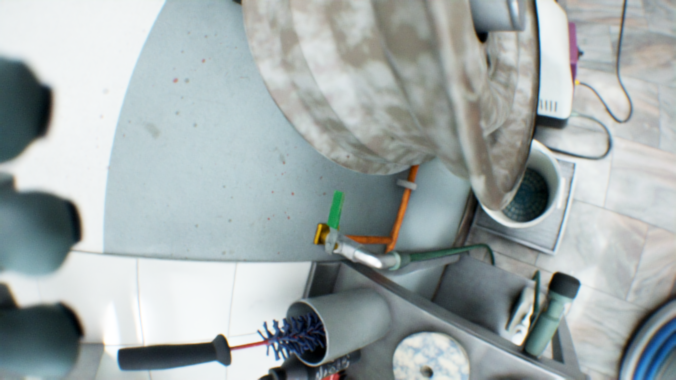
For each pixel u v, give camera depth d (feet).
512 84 0.761
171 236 0.857
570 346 0.937
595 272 2.252
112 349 0.650
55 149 0.427
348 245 1.283
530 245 2.927
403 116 0.547
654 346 1.103
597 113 2.384
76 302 0.528
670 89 1.401
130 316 0.725
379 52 0.425
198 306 0.985
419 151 0.757
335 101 0.577
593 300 2.186
